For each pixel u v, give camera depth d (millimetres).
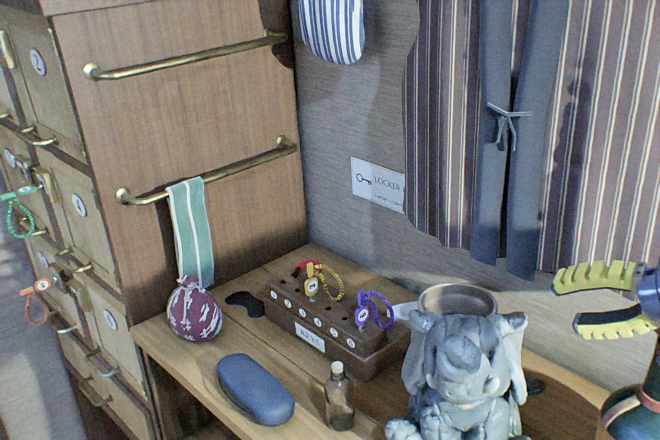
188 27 1031
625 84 673
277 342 1060
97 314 1298
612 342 903
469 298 1004
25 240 1513
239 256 1251
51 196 1186
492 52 764
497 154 813
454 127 851
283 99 1202
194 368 1015
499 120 794
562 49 708
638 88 666
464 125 843
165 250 1133
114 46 963
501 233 873
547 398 915
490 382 684
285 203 1287
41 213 1321
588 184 734
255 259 1281
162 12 996
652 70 653
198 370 1010
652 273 608
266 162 1222
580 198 746
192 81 1065
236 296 1177
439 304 1010
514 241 845
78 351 1519
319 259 1289
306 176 1305
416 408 827
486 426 758
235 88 1124
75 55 931
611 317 647
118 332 1233
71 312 1438
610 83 681
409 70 897
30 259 1546
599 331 653
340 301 1077
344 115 1150
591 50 685
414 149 942
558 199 784
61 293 1456
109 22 948
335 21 953
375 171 1139
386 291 1174
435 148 903
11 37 1060
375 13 1010
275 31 1123
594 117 703
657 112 666
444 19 805
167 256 1140
